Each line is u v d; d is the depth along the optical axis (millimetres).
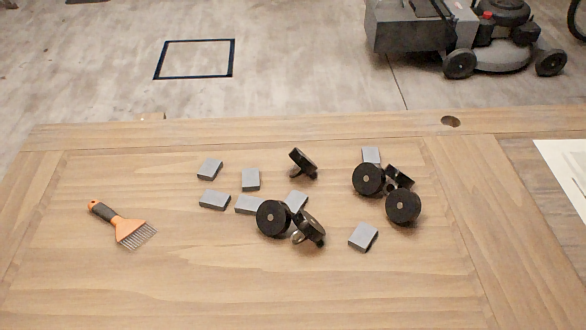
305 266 840
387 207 911
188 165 1040
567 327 740
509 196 953
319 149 1079
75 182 1002
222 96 2467
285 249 868
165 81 2578
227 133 1109
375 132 1110
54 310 777
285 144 1085
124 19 3154
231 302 786
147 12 3234
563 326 742
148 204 953
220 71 2653
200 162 1048
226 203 942
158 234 895
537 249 854
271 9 3262
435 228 904
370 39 2582
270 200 873
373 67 2679
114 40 2933
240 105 2405
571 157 1054
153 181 1003
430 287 806
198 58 2763
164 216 929
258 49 2840
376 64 2703
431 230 900
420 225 909
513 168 1018
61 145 1079
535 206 935
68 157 1061
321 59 2748
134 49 2847
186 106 2400
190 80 2584
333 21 3119
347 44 2882
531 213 918
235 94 2480
